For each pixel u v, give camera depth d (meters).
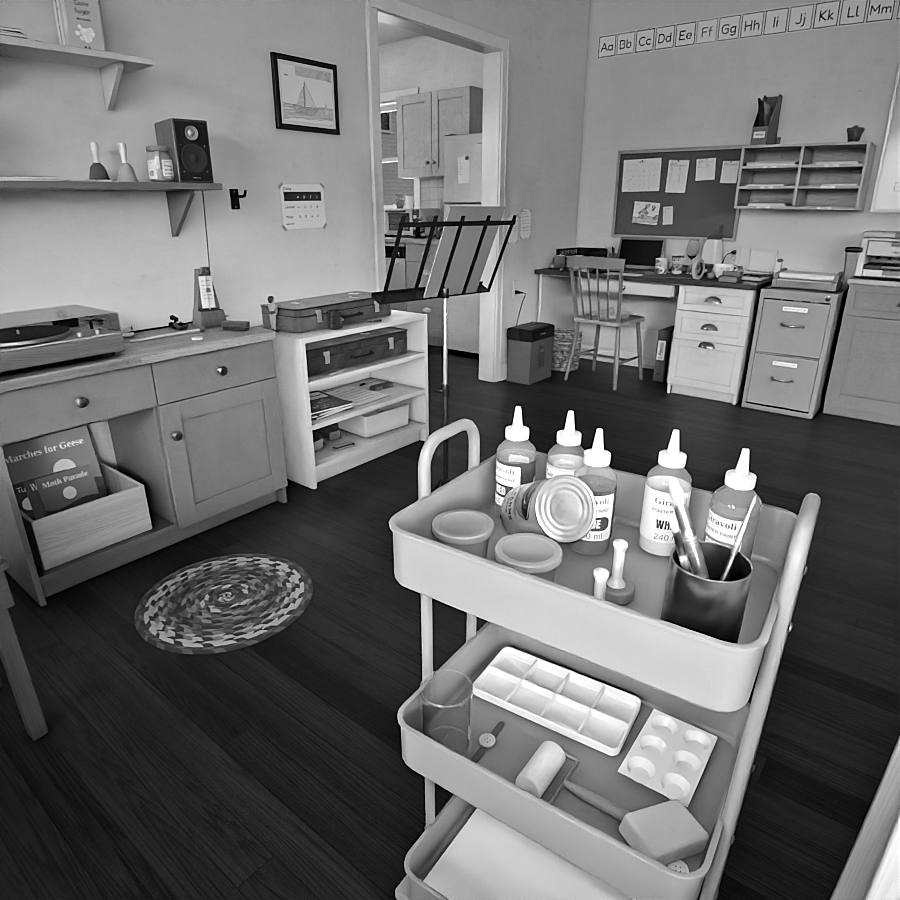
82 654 1.679
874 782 1.279
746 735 0.633
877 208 3.549
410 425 3.172
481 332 4.289
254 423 2.344
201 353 2.097
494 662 1.030
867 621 1.797
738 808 0.667
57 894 1.068
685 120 4.075
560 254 4.677
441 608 1.883
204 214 2.387
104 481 2.275
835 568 2.071
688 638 0.540
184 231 2.393
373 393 3.048
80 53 1.829
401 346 3.015
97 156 2.018
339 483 2.750
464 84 5.178
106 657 1.669
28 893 1.067
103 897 1.066
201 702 1.517
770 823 1.198
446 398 1.952
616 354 4.086
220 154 2.432
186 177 2.154
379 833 1.192
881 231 3.340
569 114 4.336
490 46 3.513
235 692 1.550
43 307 2.069
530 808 0.729
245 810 1.237
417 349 3.089
